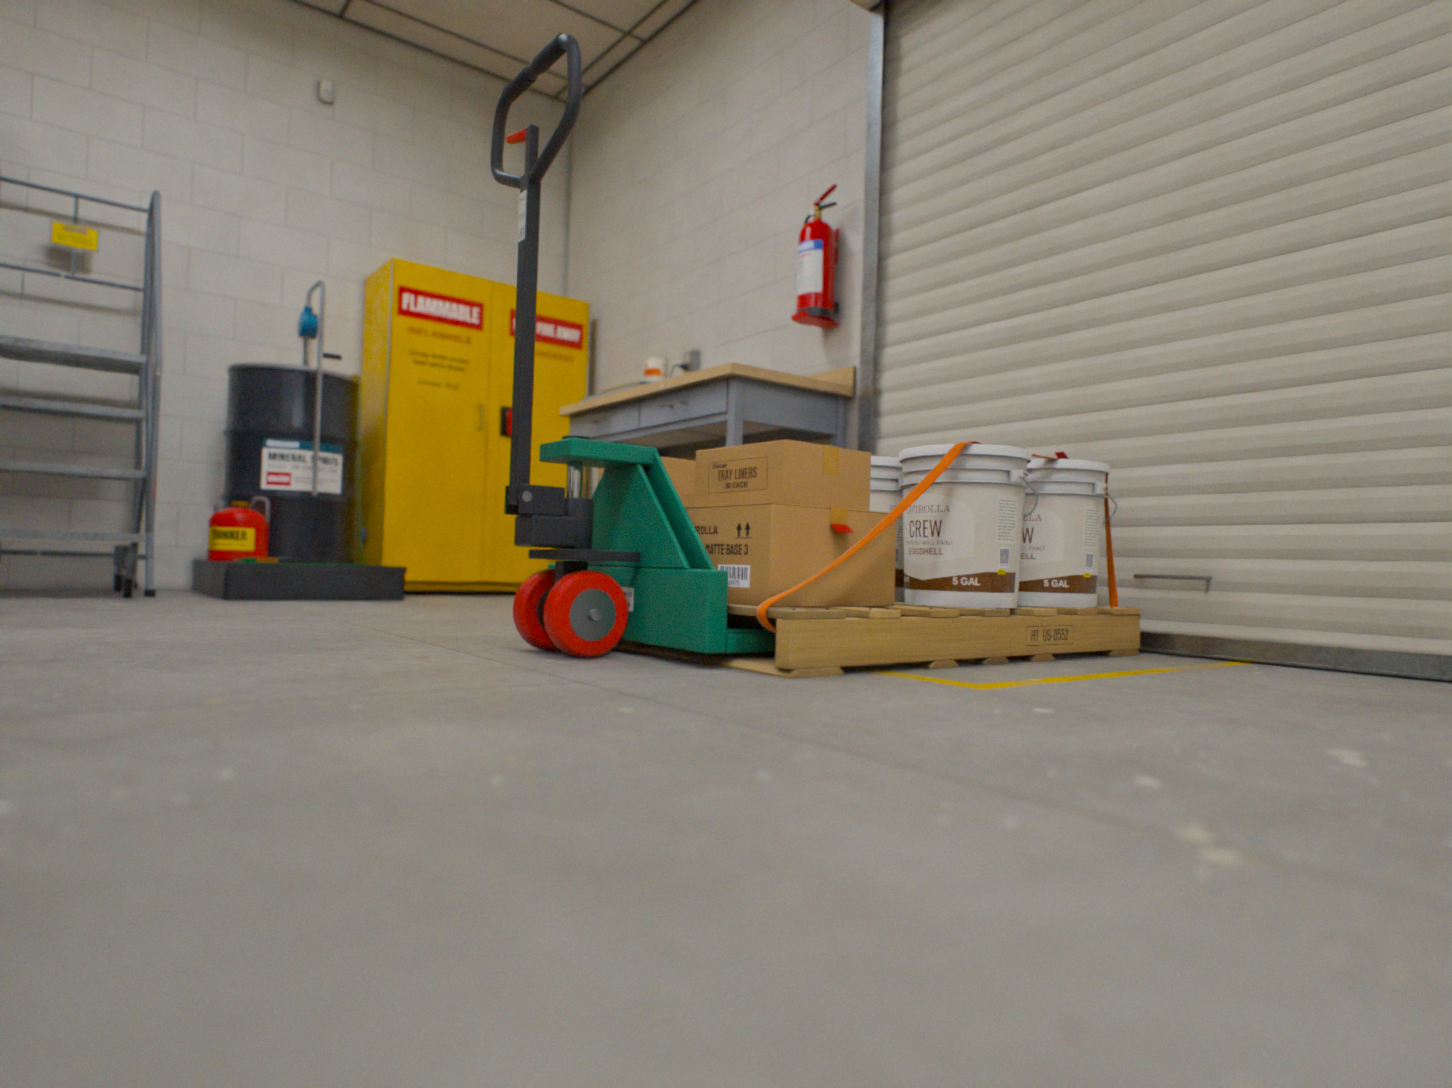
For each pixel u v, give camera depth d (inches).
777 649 63.88
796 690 56.94
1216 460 90.83
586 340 196.61
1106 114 102.83
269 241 174.87
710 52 169.46
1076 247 105.03
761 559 69.12
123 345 160.50
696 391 129.66
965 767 35.90
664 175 180.69
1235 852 25.75
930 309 122.05
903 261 126.17
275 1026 14.67
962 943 18.82
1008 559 80.59
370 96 186.42
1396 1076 14.23
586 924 19.19
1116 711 52.28
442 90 195.64
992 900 21.36
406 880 21.45
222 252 169.97
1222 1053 14.76
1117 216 100.90
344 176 183.31
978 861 24.22
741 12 162.13
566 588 70.16
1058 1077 13.90
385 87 188.27
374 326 178.53
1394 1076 14.23
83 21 156.94
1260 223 88.96
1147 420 96.48
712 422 126.87
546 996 15.97
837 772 34.31
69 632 79.79
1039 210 109.11
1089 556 88.66
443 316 177.26
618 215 194.94
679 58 177.97
